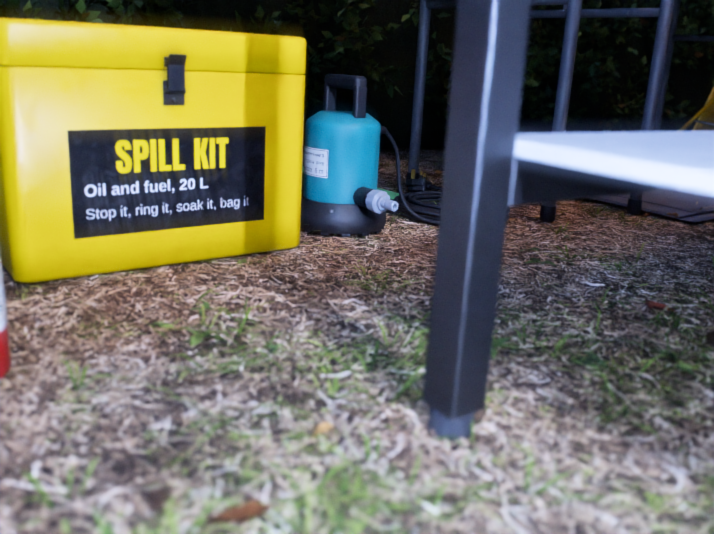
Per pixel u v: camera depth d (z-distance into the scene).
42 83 0.752
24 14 1.468
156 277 0.865
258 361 0.643
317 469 0.478
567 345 0.723
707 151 0.479
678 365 0.673
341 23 1.931
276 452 0.495
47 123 0.766
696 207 1.452
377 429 0.537
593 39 2.499
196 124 0.871
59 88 0.764
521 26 0.448
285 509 0.432
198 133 0.876
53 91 0.761
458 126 0.470
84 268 0.836
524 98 2.292
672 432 0.549
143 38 0.804
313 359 0.638
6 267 0.832
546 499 0.456
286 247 1.004
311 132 1.091
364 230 1.107
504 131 0.465
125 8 1.589
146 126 0.834
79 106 0.782
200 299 0.792
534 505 0.452
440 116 2.255
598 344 0.719
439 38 2.165
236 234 0.948
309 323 0.742
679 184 0.384
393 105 2.129
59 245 0.811
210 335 0.685
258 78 0.905
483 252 0.485
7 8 1.384
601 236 1.219
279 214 0.981
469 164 0.466
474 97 0.454
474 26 0.446
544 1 1.229
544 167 0.499
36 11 1.428
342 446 0.504
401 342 0.708
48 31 0.741
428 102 2.184
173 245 0.897
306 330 0.722
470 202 0.470
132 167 0.837
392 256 1.017
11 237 0.786
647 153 0.441
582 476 0.487
